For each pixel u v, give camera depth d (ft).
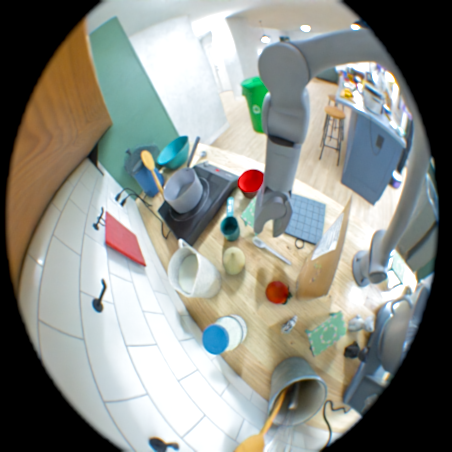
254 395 0.659
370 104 1.431
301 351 0.781
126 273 0.898
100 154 1.905
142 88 1.927
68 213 0.533
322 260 0.647
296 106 0.414
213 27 5.964
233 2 2.497
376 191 2.653
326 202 1.321
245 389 0.701
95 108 0.324
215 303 1.295
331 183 4.362
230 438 0.193
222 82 14.688
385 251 0.437
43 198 0.204
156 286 1.199
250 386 0.763
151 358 0.481
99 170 1.660
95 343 0.261
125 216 1.729
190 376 0.558
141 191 3.013
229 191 1.811
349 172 3.504
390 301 0.391
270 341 0.942
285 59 0.273
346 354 0.501
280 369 0.669
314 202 1.359
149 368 0.411
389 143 1.315
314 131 6.071
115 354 0.317
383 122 1.235
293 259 1.219
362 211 3.283
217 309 1.258
